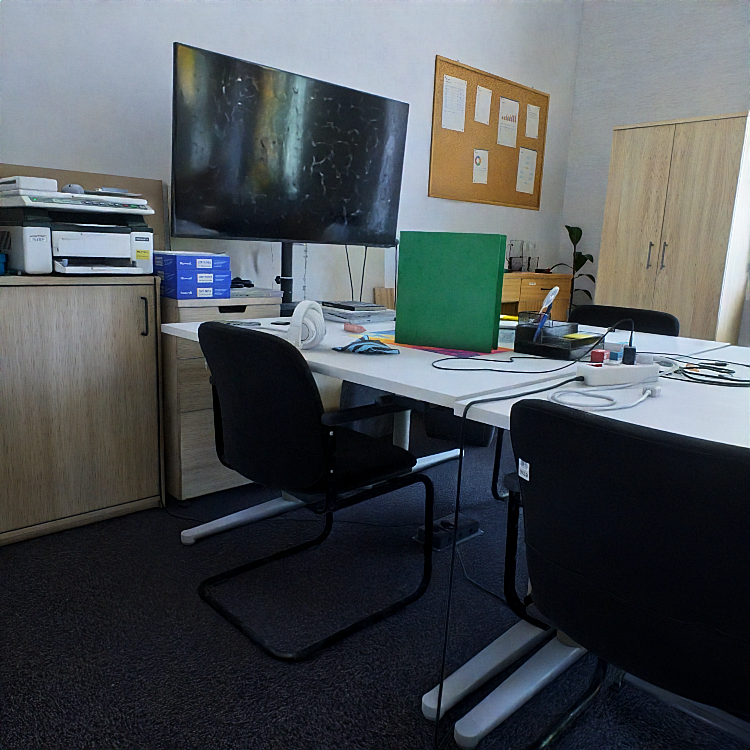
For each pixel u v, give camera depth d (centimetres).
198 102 234.5
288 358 143.5
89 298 212.1
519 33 418.3
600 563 96.3
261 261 311.3
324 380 346.7
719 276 373.8
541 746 131.9
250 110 249.2
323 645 162.5
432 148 379.5
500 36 406.1
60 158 245.3
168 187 275.4
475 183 412.7
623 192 410.4
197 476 242.6
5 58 227.6
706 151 371.9
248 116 249.3
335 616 179.1
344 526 236.8
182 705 142.4
